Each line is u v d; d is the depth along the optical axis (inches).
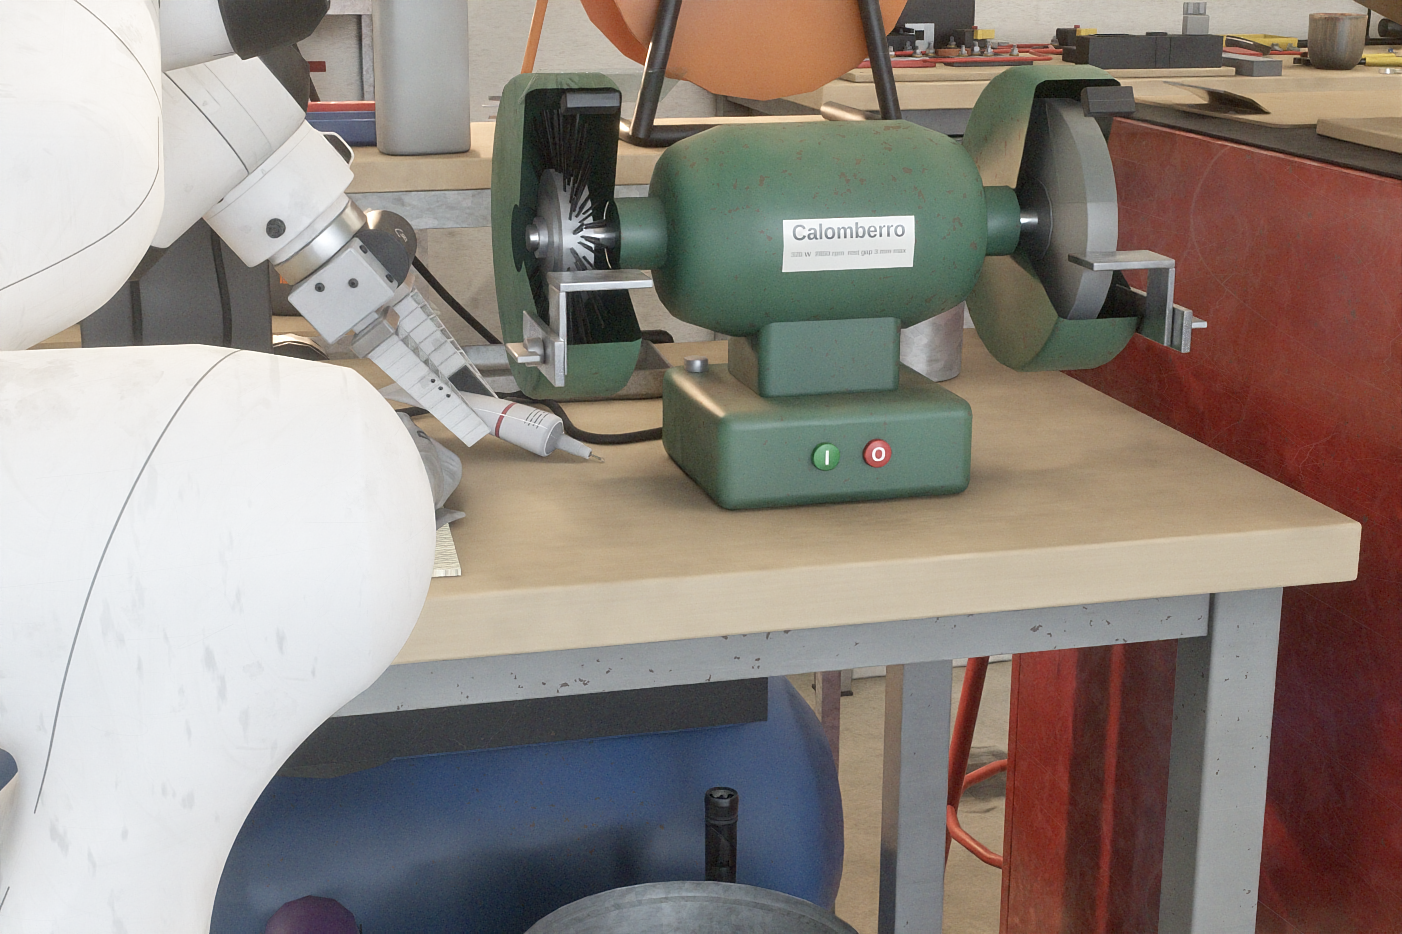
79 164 24.62
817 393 50.13
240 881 71.05
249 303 63.01
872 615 45.80
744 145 48.39
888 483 49.68
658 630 44.54
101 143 24.85
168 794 22.53
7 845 23.05
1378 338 51.72
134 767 22.20
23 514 21.47
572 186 47.06
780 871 76.01
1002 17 141.76
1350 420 53.14
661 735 76.28
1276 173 55.79
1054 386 61.80
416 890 72.51
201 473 21.93
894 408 49.37
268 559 22.08
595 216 50.88
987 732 118.75
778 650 46.99
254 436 22.31
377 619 22.86
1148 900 65.76
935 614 46.22
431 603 43.05
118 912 22.80
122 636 21.81
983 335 54.00
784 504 49.22
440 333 54.58
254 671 22.44
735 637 46.63
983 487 51.24
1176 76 119.43
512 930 73.71
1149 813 65.32
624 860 74.38
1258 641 50.04
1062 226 50.72
